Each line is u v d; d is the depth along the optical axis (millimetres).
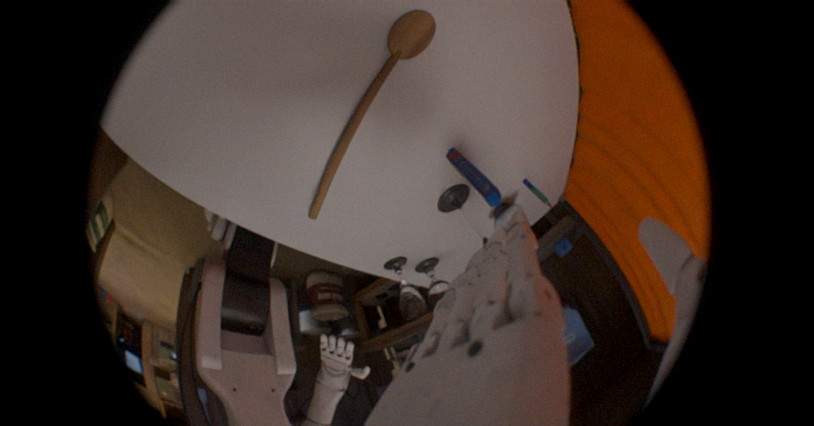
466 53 176
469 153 307
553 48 171
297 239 311
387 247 427
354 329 1841
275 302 317
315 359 1588
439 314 99
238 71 108
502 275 78
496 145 313
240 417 89
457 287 105
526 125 298
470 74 200
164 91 57
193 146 129
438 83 202
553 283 1256
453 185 353
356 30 129
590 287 1004
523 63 196
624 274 357
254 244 345
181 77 65
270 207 245
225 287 235
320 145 213
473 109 244
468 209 434
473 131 275
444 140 272
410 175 300
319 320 1610
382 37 142
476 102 236
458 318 76
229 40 76
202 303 173
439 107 228
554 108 282
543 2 97
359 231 355
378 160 260
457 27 146
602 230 471
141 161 76
